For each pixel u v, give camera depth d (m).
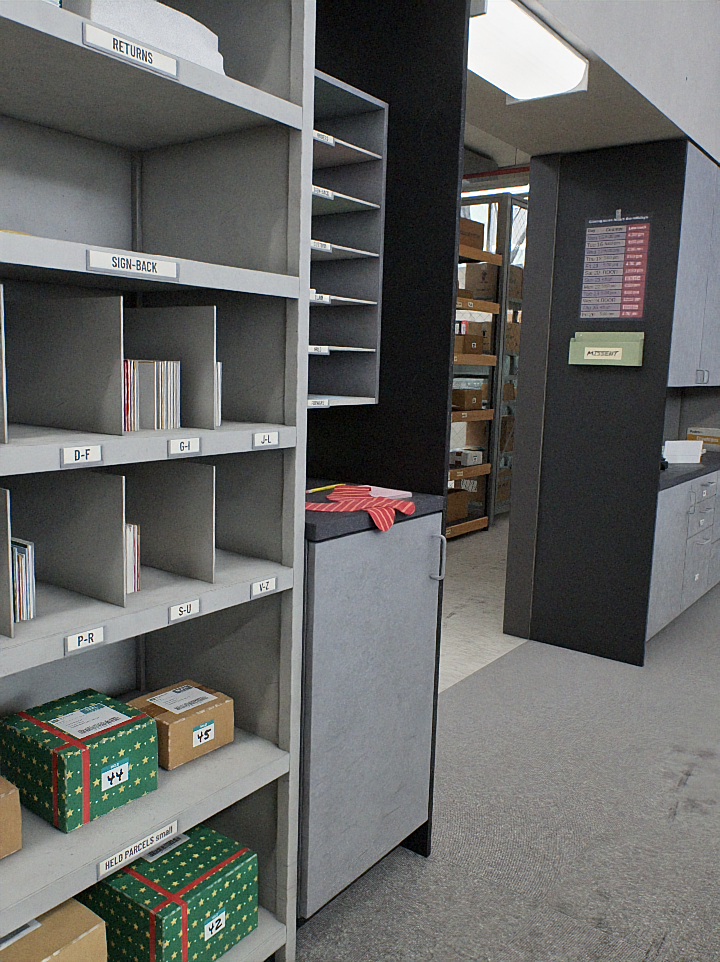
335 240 1.938
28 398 1.312
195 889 1.432
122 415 1.171
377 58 1.834
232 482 1.564
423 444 1.859
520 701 2.908
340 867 1.669
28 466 1.028
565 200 3.282
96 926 1.278
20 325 1.306
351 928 1.717
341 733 1.619
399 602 1.740
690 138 3.019
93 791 1.273
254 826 1.621
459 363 5.284
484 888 1.861
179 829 1.310
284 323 1.444
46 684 1.611
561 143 3.138
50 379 1.270
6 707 1.546
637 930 1.737
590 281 3.250
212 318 1.295
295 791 1.551
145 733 1.345
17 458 1.014
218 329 1.547
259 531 1.533
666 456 3.849
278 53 1.393
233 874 1.490
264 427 1.396
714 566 4.131
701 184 3.195
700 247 3.282
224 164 1.495
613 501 3.282
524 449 3.486
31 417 1.313
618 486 3.264
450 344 1.793
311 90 1.371
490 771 2.399
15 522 1.373
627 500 3.247
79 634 1.116
